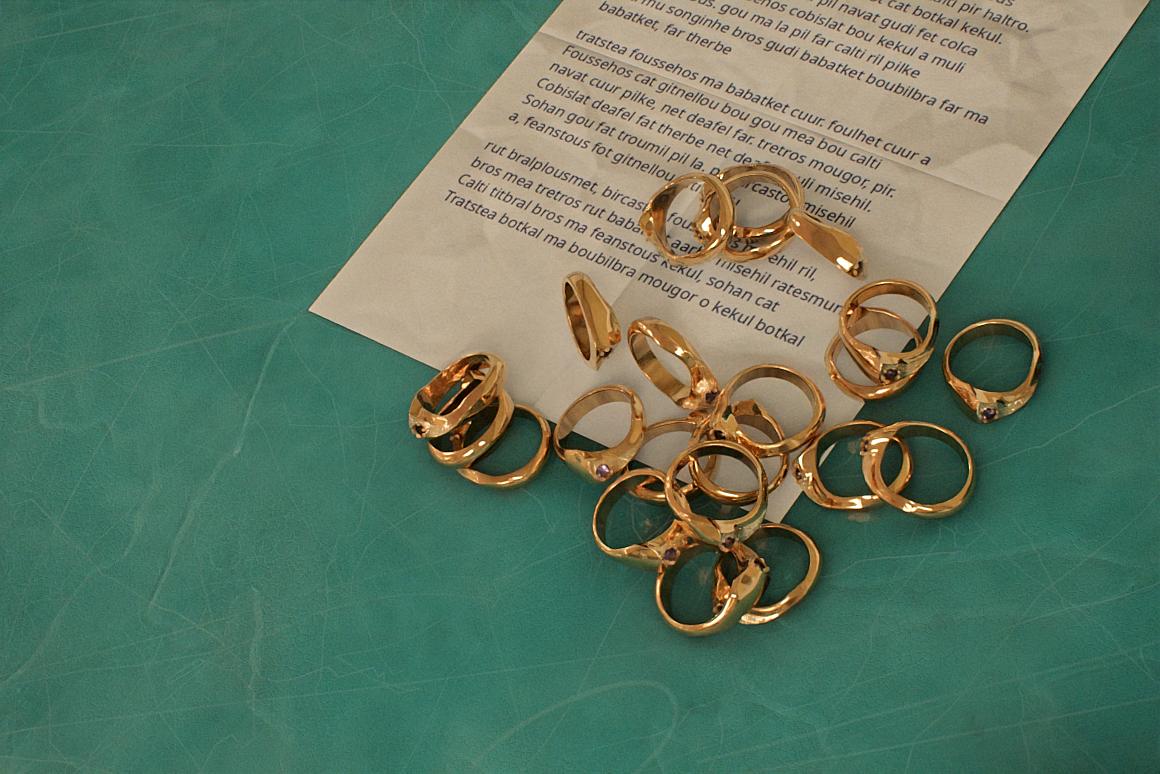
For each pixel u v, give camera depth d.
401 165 0.620
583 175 0.603
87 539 0.583
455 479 0.566
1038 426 0.535
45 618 0.574
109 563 0.578
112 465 0.592
